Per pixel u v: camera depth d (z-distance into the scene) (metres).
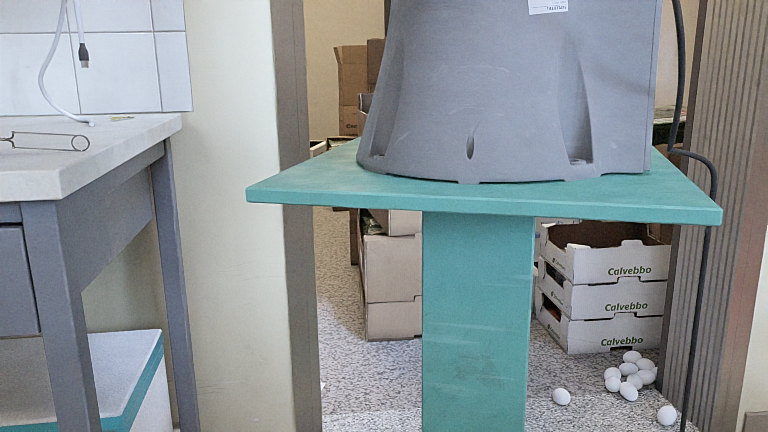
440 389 0.595
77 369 0.673
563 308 1.999
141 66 1.152
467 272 0.557
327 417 1.660
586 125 0.484
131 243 1.236
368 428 1.608
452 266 0.559
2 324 0.650
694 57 1.528
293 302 1.303
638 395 1.743
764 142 1.333
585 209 0.403
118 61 1.145
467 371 0.583
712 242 1.491
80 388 0.679
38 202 0.622
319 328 2.203
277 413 1.373
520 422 0.582
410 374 1.876
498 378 0.576
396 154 0.494
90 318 1.267
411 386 1.809
